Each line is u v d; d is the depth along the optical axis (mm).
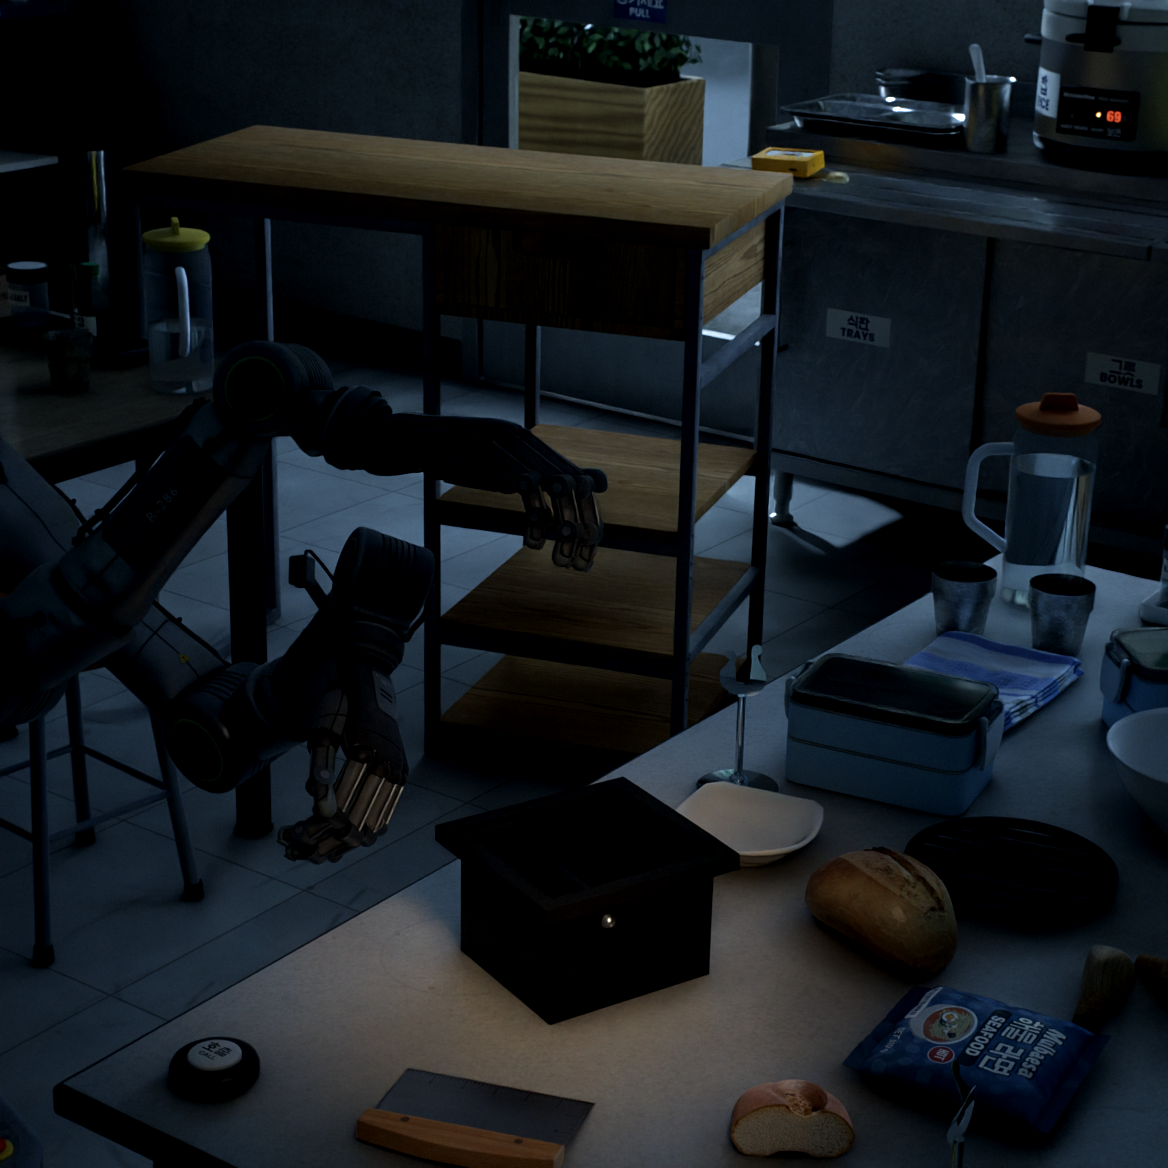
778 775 2354
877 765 2288
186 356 3544
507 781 4112
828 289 5166
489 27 6181
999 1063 1802
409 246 6530
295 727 2266
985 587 2669
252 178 3993
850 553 5265
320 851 2015
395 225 3903
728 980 1975
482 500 4045
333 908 3669
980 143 4874
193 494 1811
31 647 1844
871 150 4992
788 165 4859
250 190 3970
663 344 6127
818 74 5631
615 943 1914
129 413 3473
